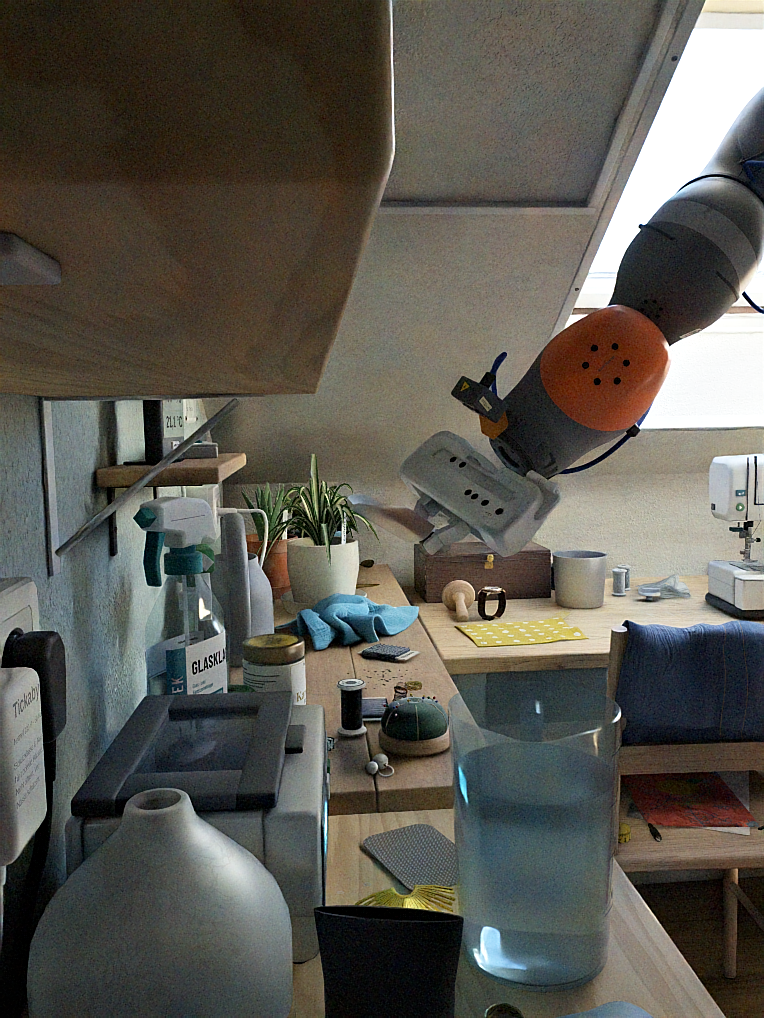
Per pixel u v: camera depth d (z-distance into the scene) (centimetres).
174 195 8.2
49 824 43.3
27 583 44.3
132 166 7.6
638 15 92.1
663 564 200.7
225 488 190.1
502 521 85.5
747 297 107.4
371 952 43.5
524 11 90.9
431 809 75.5
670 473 198.7
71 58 7.4
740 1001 165.4
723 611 162.2
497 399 87.9
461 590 165.6
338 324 20.1
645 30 93.8
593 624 154.0
